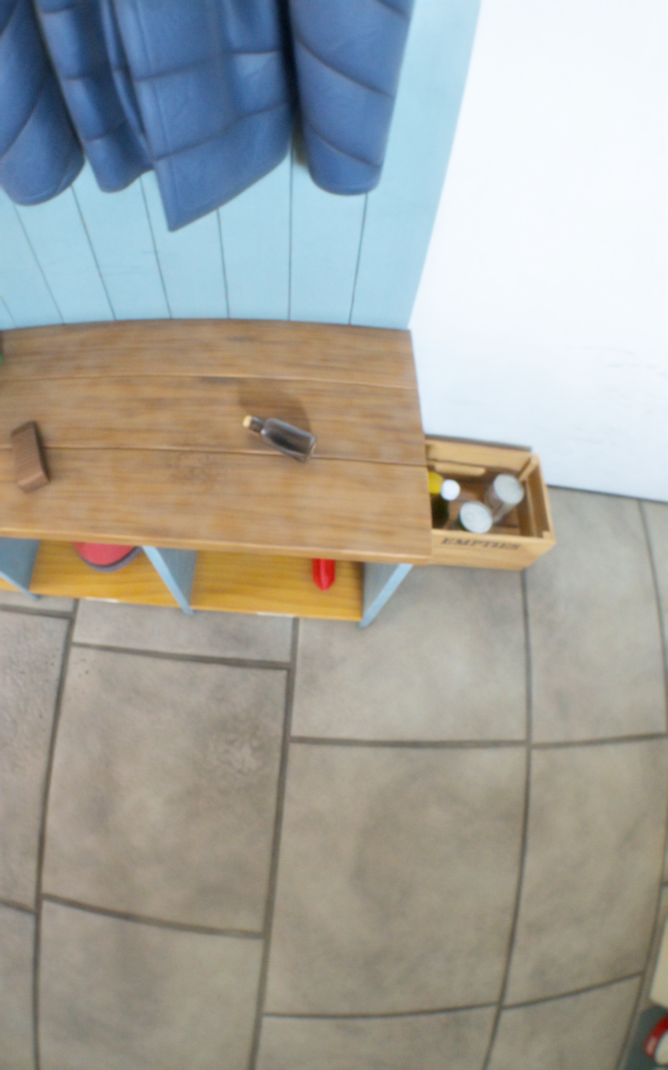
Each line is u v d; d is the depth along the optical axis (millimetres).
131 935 826
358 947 801
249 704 1004
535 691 978
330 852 884
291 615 1011
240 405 715
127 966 798
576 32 257
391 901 836
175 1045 719
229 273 692
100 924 835
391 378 725
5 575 944
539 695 973
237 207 578
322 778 941
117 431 708
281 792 941
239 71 337
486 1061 653
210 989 776
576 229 517
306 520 643
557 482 1148
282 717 993
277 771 952
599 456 1011
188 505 658
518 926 786
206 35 269
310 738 979
